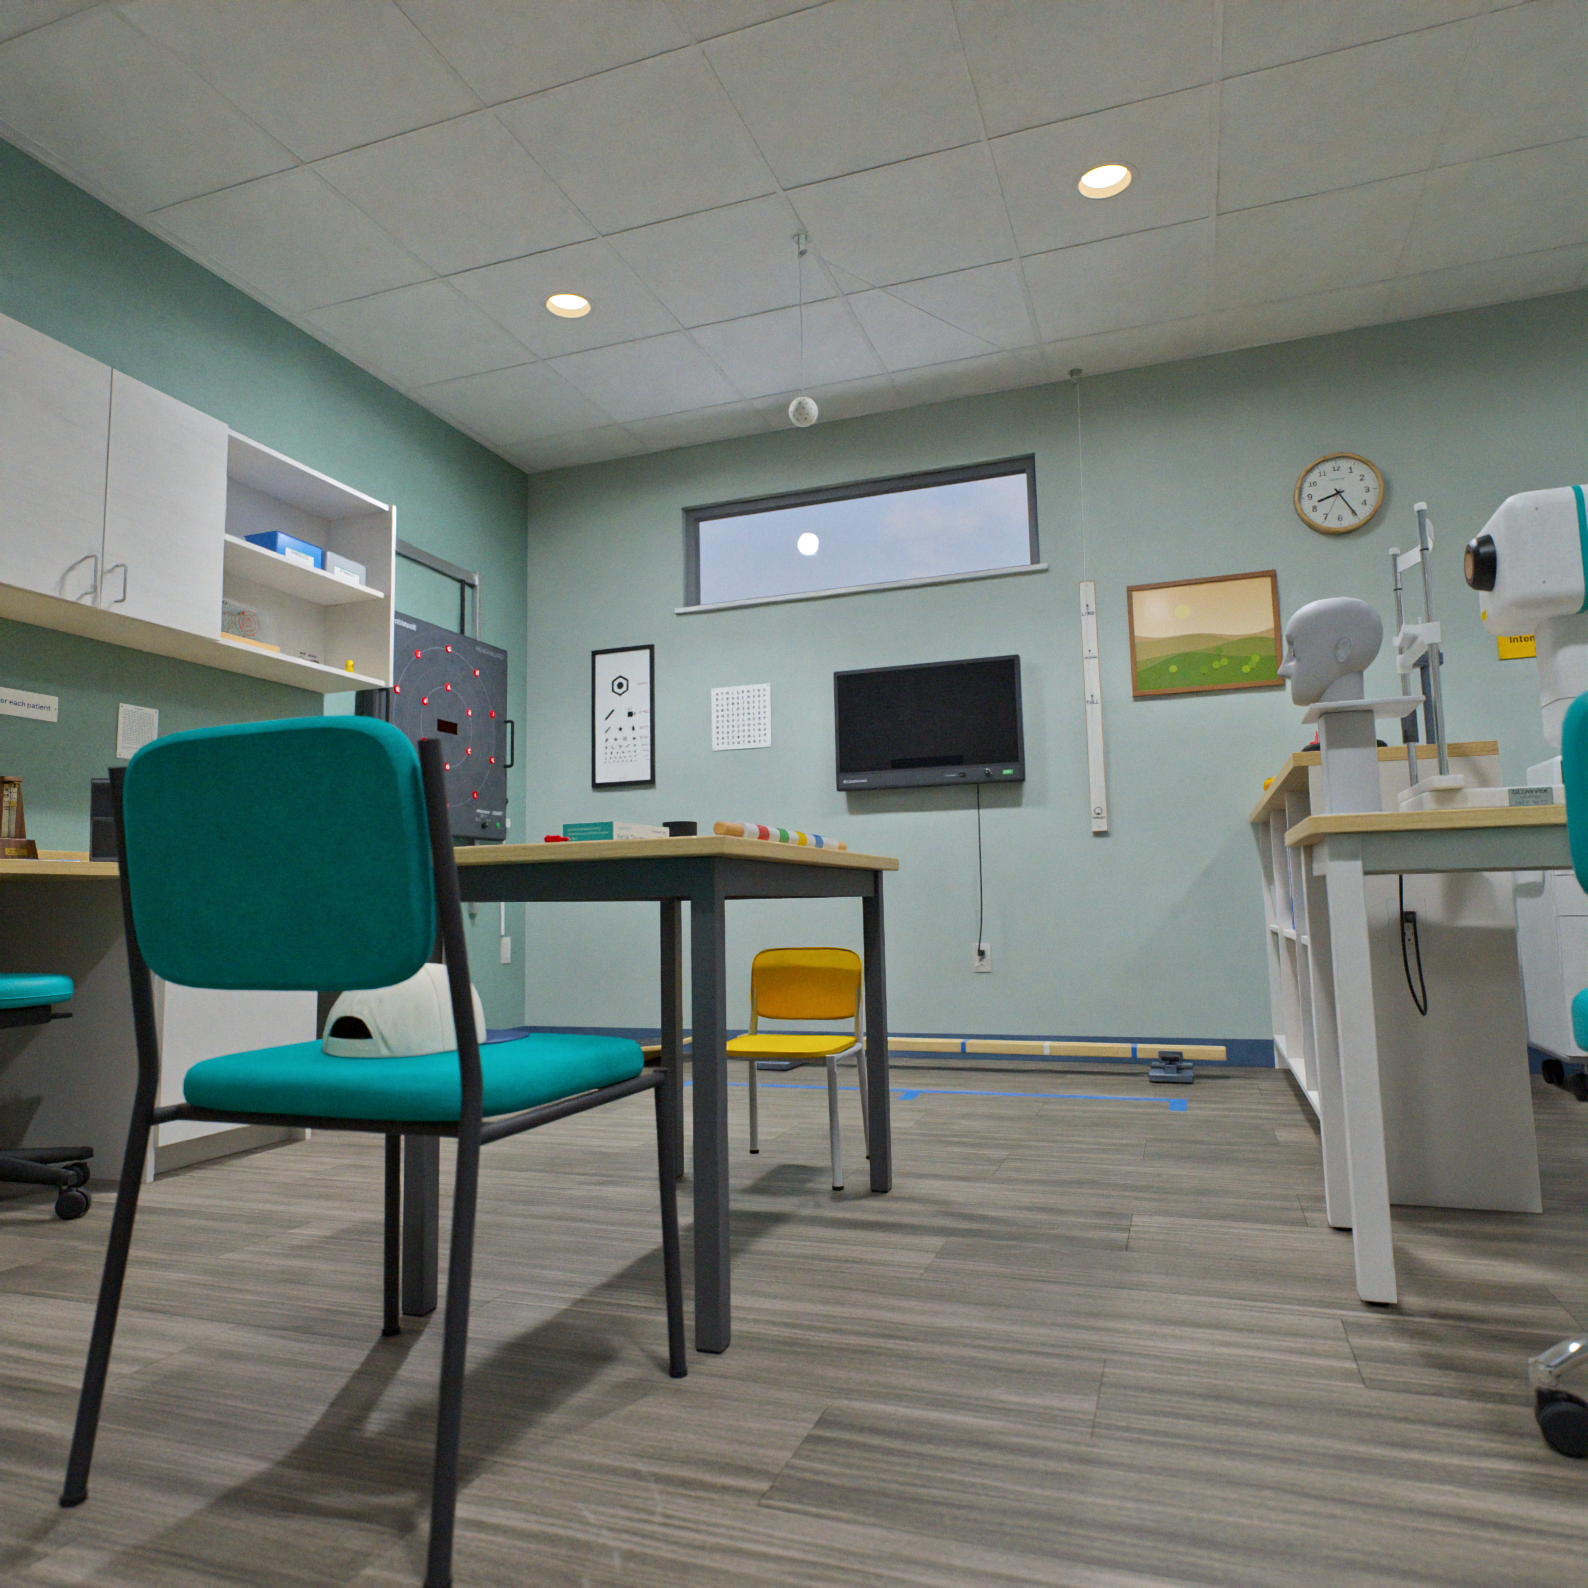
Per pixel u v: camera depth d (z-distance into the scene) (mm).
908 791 4573
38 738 2997
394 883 1110
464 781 4604
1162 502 4341
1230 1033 4069
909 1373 1458
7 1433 1342
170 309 3479
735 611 4923
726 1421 1333
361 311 3904
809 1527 1101
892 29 2697
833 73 2835
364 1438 1309
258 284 3724
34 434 2722
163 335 3449
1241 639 4180
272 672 3640
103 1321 1211
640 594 5096
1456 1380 1402
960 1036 4397
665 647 5025
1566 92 2958
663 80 2847
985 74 2850
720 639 4935
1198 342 4247
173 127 2978
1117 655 4341
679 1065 2584
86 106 2894
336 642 3993
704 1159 1566
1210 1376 1429
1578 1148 2648
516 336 4096
